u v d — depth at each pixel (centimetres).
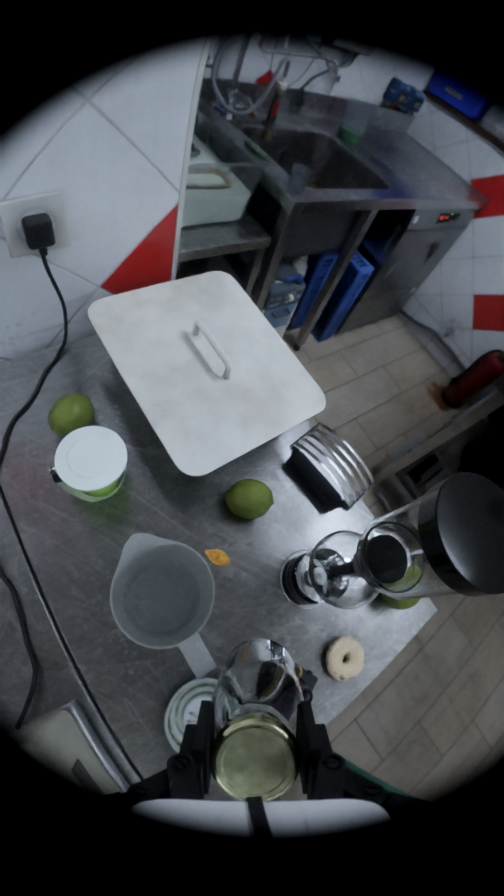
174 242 57.5
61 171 37.8
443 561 21.8
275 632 47.6
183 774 12.9
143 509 49.9
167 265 60.9
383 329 223.8
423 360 221.8
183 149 44.3
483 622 150.5
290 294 140.1
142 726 37.9
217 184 95.9
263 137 115.4
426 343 227.3
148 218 50.8
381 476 158.4
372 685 125.1
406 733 119.6
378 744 115.4
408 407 197.9
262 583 50.1
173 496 52.0
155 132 40.2
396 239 150.8
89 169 39.7
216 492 54.3
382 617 52.9
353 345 207.8
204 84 107.8
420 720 123.2
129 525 48.3
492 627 150.7
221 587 48.3
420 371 215.8
